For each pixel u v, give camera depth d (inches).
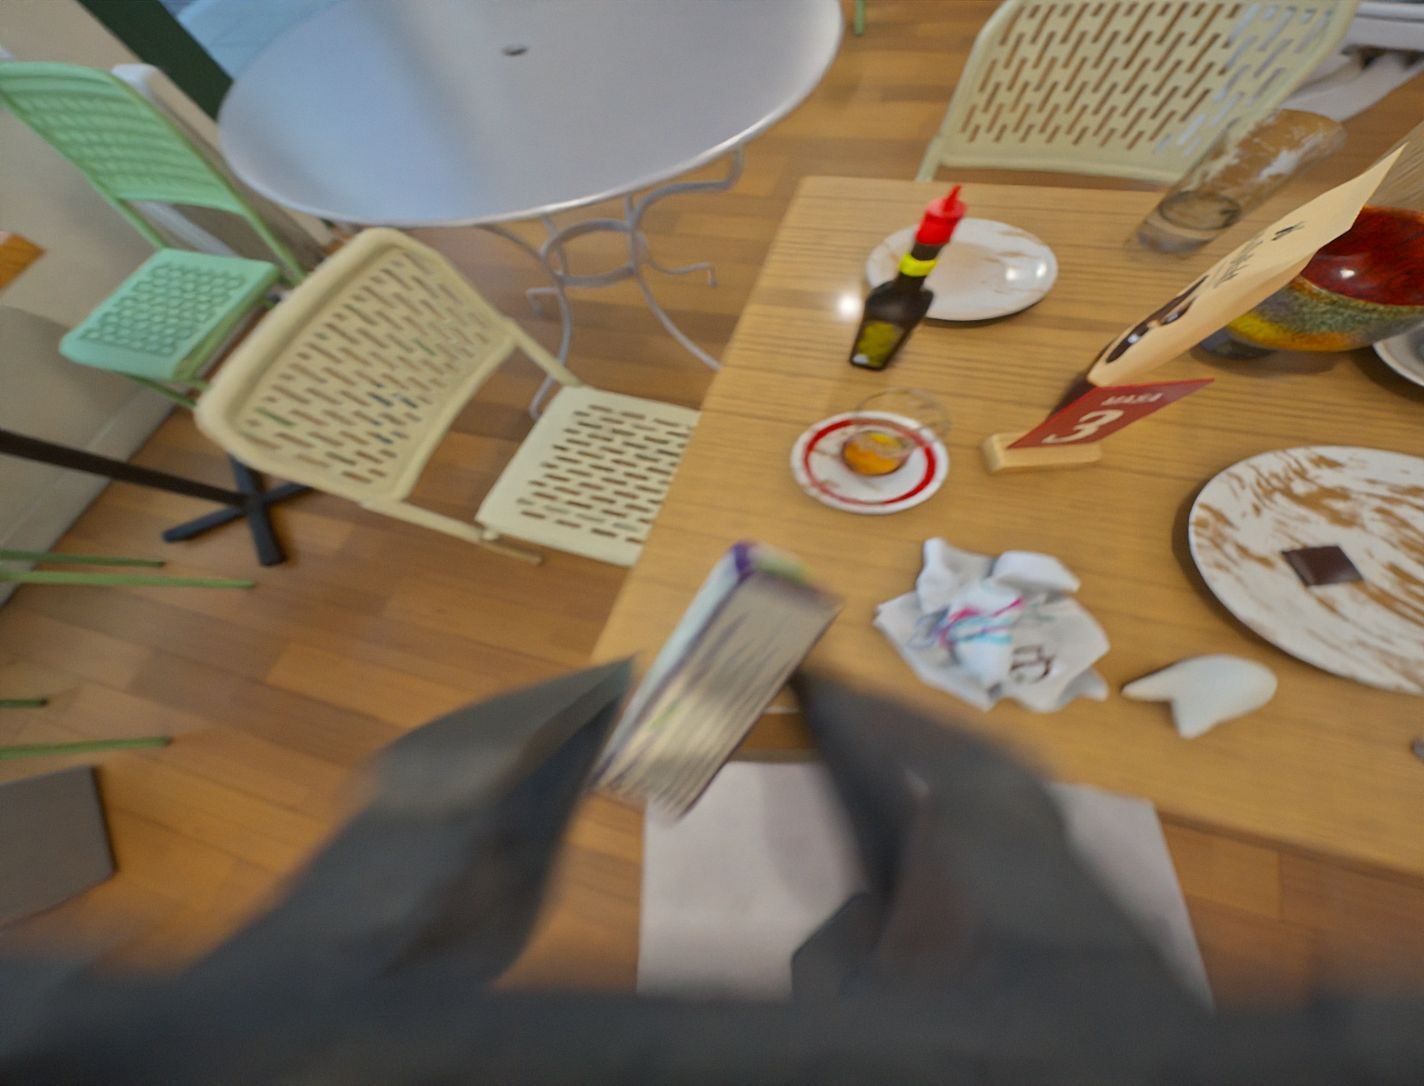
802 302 16.19
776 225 58.44
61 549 51.28
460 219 20.51
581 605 42.79
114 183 36.71
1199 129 24.88
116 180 36.41
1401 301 11.68
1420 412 12.55
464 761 2.40
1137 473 12.73
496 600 43.83
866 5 74.82
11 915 32.70
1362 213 11.36
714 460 14.24
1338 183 51.77
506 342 26.96
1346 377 13.13
